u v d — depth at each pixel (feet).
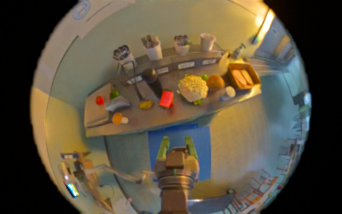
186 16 0.954
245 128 3.573
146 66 1.667
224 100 1.562
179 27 1.241
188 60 1.608
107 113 1.694
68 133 1.615
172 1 0.576
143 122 1.646
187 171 0.343
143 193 3.093
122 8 0.475
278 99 3.270
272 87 3.752
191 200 2.057
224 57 1.897
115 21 0.688
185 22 1.113
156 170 0.382
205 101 1.611
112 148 4.219
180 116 1.593
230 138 3.610
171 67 1.738
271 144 2.530
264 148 2.709
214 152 3.551
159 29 1.225
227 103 1.535
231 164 3.110
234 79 1.445
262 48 1.728
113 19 0.621
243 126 3.636
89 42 0.759
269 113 3.329
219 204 1.532
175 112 1.626
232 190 2.129
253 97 3.969
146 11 0.725
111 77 2.154
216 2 0.442
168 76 1.878
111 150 4.183
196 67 1.869
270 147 2.486
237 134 3.588
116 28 0.853
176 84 1.793
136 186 3.305
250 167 2.616
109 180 2.770
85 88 1.942
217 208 1.382
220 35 1.420
